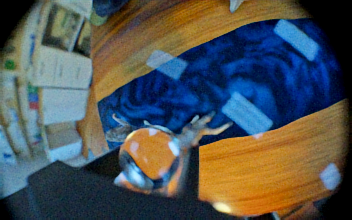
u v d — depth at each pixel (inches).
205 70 4.14
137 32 5.07
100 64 6.95
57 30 26.63
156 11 4.28
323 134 2.06
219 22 3.28
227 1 2.74
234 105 3.93
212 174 4.87
